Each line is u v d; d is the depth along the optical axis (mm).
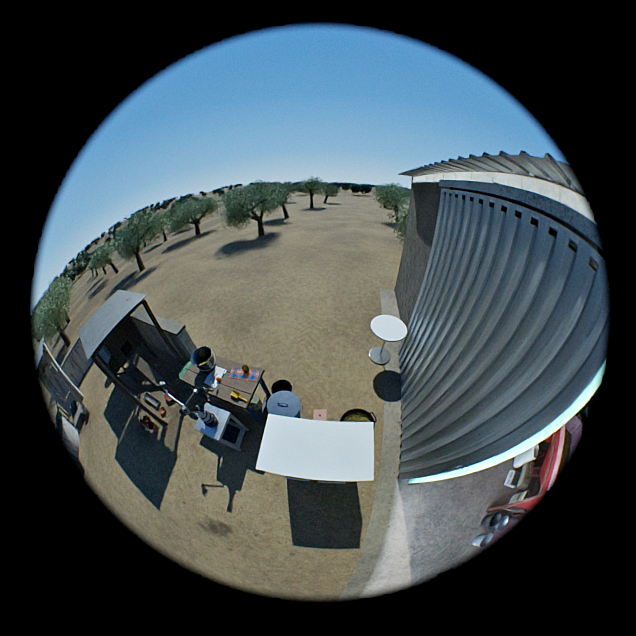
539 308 421
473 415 814
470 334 1079
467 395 967
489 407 682
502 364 678
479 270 1021
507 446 382
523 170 311
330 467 932
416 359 2225
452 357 1299
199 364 2002
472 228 1034
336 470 913
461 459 714
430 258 2023
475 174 941
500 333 748
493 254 810
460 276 1292
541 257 369
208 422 1500
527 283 515
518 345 566
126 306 1503
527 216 415
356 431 1142
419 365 2060
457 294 1375
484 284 952
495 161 484
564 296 235
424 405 1657
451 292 1496
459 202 1194
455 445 865
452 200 1324
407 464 1490
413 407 1894
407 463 1502
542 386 311
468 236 1142
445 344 1511
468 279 1159
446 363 1420
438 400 1385
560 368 218
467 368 1055
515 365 547
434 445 1125
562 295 249
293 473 893
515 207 496
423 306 2250
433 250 1919
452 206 1316
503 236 687
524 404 399
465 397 984
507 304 685
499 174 613
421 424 1535
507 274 695
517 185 467
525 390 422
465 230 1153
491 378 752
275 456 986
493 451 468
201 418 1453
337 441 1088
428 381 1724
